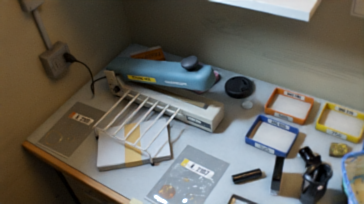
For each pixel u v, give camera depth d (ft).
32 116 3.972
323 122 3.581
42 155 3.719
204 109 3.620
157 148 3.518
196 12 4.103
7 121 3.693
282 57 3.843
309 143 3.437
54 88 4.133
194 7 4.070
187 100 3.735
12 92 3.642
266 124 3.653
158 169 3.429
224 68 4.449
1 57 3.404
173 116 3.602
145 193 3.251
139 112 4.017
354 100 3.668
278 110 3.773
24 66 3.676
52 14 3.778
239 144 3.533
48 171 4.452
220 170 3.337
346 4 3.058
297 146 3.430
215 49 4.322
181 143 3.628
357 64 3.379
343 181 2.778
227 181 3.244
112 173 3.454
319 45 3.488
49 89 4.072
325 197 3.002
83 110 4.144
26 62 3.682
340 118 3.590
